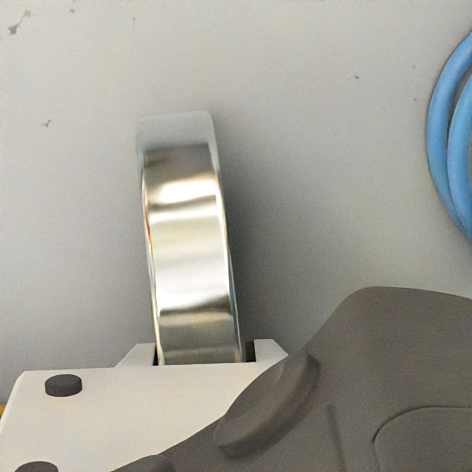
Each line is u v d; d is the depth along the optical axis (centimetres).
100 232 29.9
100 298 30.6
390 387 9.1
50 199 29.5
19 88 28.3
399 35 28.1
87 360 31.3
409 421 8.4
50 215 29.7
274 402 10.7
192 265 22.6
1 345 31.1
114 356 31.3
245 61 28.2
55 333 31.0
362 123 29.0
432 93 28.7
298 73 28.4
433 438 8.0
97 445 17.3
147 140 23.7
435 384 9.0
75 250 30.1
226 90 28.5
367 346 10.1
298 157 29.3
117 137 28.9
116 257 30.2
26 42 27.8
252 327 31.1
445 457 7.8
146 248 22.6
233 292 22.7
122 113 28.7
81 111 28.6
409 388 8.9
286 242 30.2
